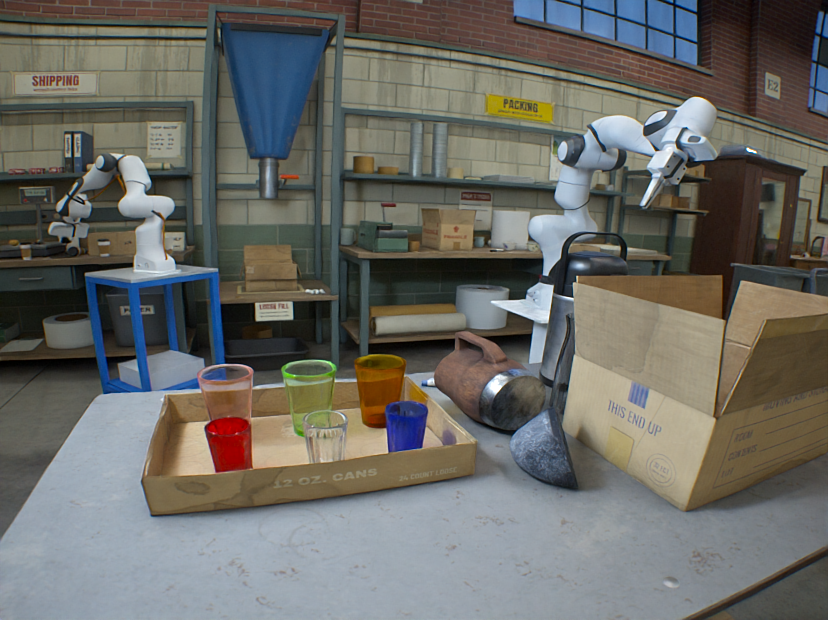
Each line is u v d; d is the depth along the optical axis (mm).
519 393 736
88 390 2455
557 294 944
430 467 605
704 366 495
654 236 4437
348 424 775
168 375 2084
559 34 3682
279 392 789
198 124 2980
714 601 372
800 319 460
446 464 613
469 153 3634
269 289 2940
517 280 4070
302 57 2503
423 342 3730
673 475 547
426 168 3562
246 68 2445
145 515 498
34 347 2590
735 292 2977
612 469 644
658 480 571
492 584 421
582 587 411
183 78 2858
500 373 740
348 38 3113
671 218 4455
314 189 3287
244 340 3186
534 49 3655
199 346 3387
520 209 3901
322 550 468
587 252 922
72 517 473
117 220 2981
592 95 3826
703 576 409
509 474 636
